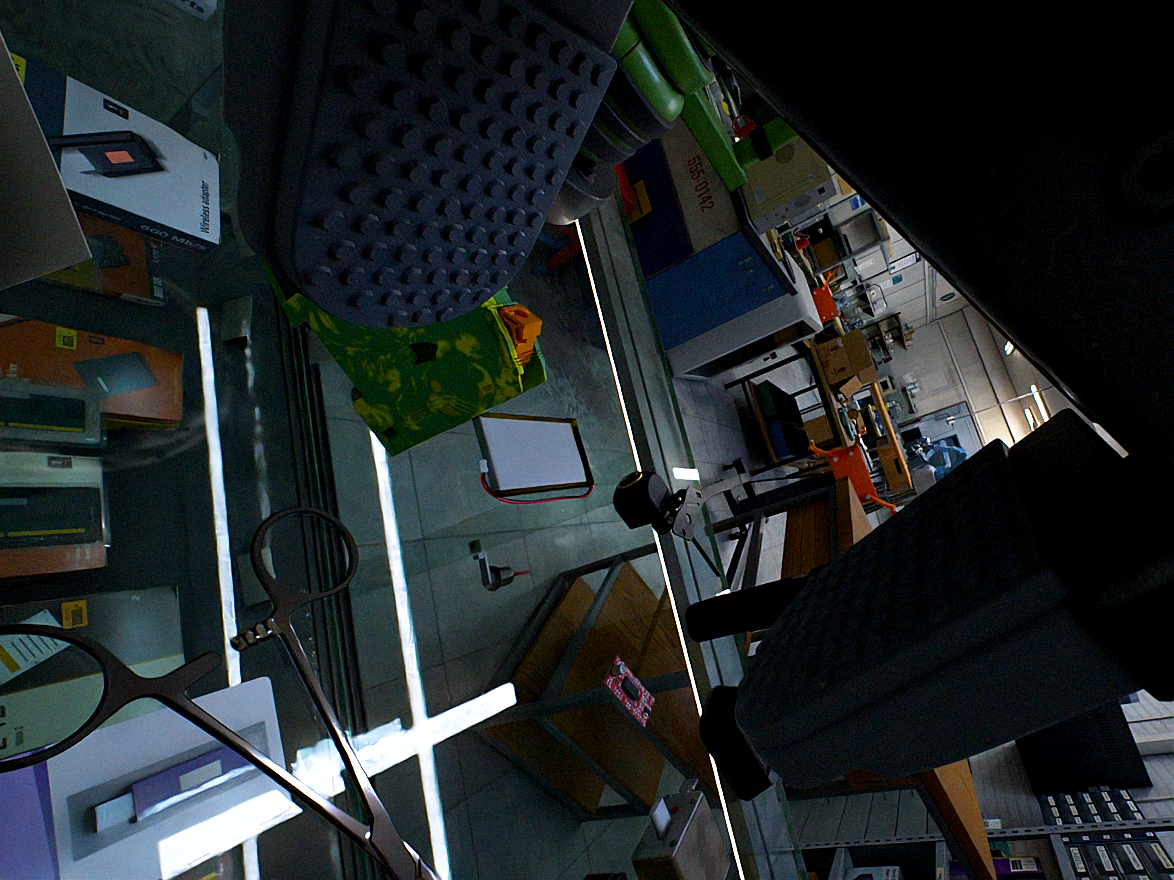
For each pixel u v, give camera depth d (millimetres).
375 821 169
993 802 2367
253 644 157
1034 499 55
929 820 1748
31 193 126
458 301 85
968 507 60
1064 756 2281
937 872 1454
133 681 132
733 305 2144
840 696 51
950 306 8502
